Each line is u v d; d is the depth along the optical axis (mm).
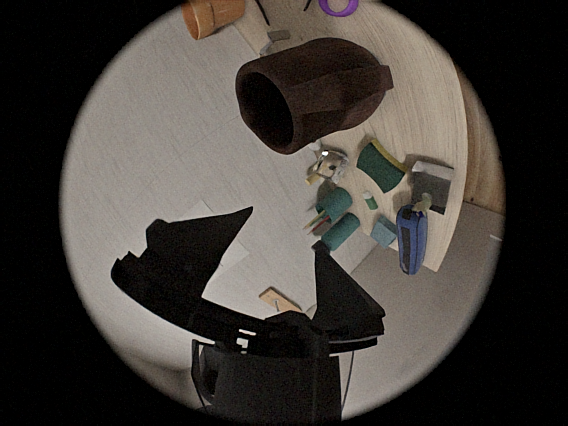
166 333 370
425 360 160
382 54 100
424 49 52
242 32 224
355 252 650
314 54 86
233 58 260
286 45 196
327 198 409
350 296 87
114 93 150
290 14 123
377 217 347
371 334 61
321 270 122
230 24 209
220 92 283
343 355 368
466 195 443
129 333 284
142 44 126
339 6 71
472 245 309
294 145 131
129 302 284
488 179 263
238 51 257
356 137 253
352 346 71
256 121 177
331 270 113
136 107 202
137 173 251
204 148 310
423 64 68
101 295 219
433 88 80
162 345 370
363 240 652
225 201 363
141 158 247
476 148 280
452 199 133
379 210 324
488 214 289
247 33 220
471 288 209
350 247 620
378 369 247
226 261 402
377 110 176
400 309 394
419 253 208
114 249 248
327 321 89
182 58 207
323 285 112
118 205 240
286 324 65
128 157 229
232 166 348
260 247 437
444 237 171
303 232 485
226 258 400
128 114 196
